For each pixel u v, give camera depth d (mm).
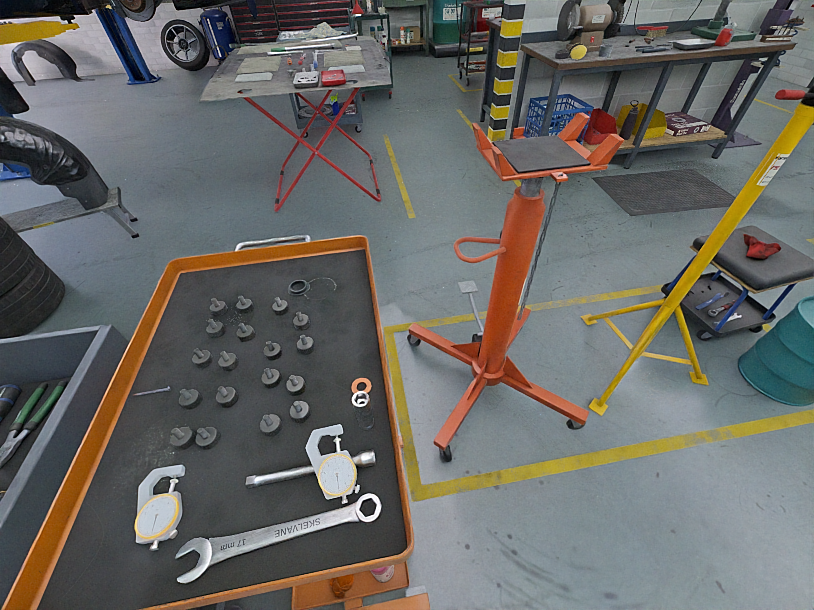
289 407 486
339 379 514
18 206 2992
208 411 486
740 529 1226
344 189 3003
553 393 1458
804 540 1198
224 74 2248
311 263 702
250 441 454
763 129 3570
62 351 747
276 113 4418
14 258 1878
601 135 2940
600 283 2100
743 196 1057
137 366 542
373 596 1134
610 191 2811
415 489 1350
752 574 1140
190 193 3048
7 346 713
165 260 2401
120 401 498
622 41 2751
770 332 1539
